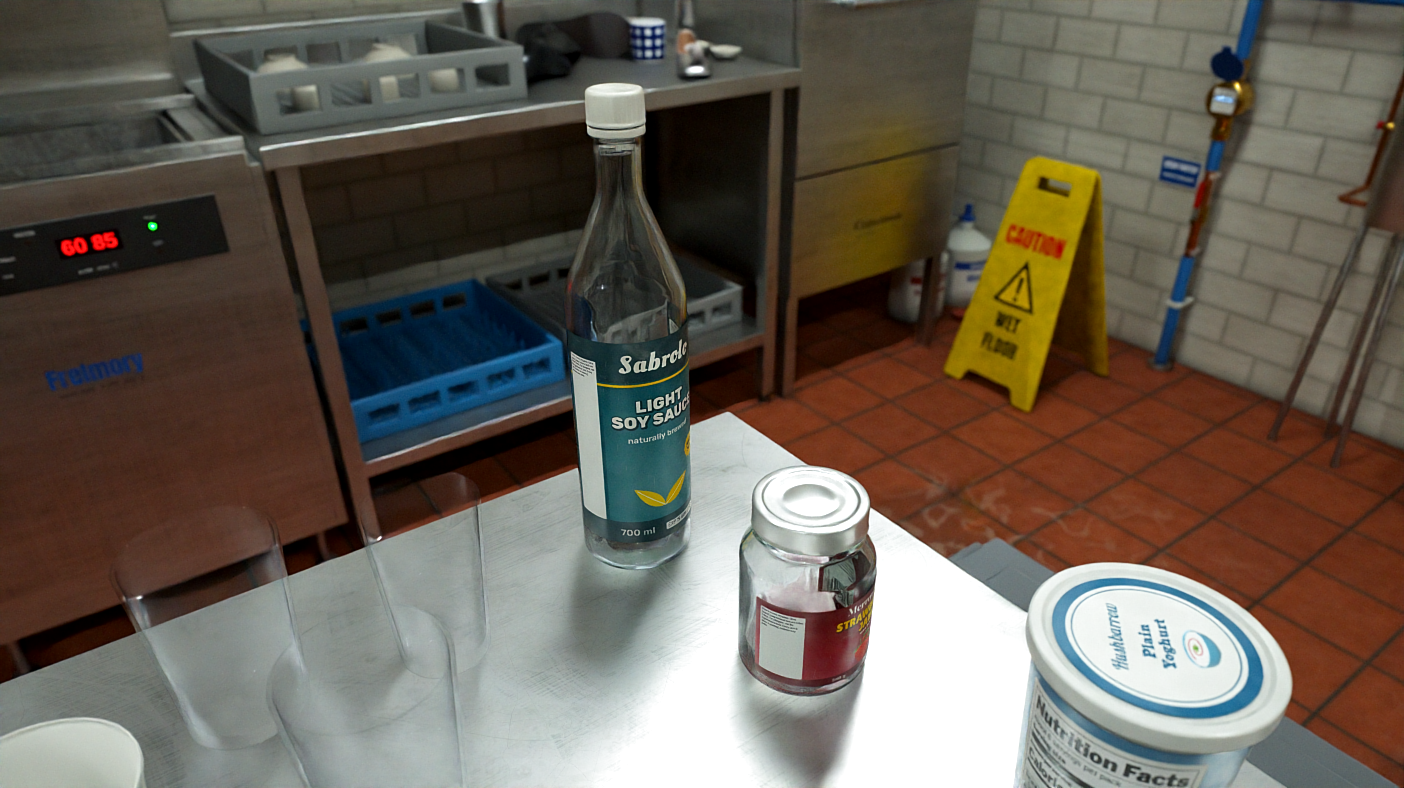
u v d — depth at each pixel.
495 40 1.849
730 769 0.448
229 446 1.676
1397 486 2.162
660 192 2.752
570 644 0.523
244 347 1.622
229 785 0.443
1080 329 2.624
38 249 1.385
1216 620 0.378
